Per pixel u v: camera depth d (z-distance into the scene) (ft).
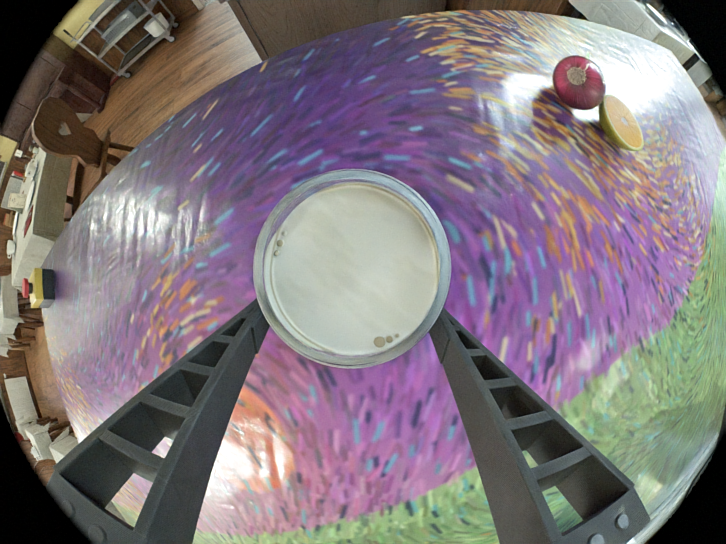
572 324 0.620
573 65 0.504
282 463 0.656
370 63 0.747
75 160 4.749
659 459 0.470
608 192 0.638
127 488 0.694
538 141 0.675
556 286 0.636
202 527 0.645
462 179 0.685
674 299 0.567
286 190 0.725
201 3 4.559
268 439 0.667
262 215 0.725
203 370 0.190
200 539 0.637
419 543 0.583
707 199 0.554
